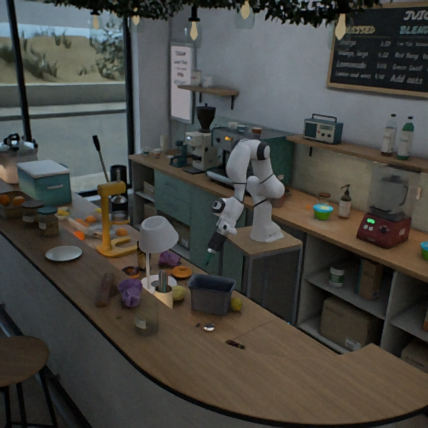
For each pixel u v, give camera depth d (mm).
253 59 4099
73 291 2022
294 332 2059
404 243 3018
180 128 5120
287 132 3957
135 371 2010
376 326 3211
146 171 5086
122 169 4626
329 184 3732
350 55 3349
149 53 4837
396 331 3039
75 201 3515
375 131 3345
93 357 2364
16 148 3709
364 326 3114
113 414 2303
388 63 3151
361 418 1417
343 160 3587
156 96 5038
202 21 4506
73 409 2768
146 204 5080
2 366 2043
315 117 3715
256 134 3650
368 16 3196
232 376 1557
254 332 2047
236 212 2380
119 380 2164
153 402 1933
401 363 1663
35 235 2550
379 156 3145
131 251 2726
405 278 2887
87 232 2987
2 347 2159
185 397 1482
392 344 3059
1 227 2634
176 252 4629
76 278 2128
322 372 1596
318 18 1981
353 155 3248
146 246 2216
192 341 1723
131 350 1664
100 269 2215
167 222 2233
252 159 2605
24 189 3463
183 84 4872
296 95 3816
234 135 3832
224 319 2130
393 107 3210
